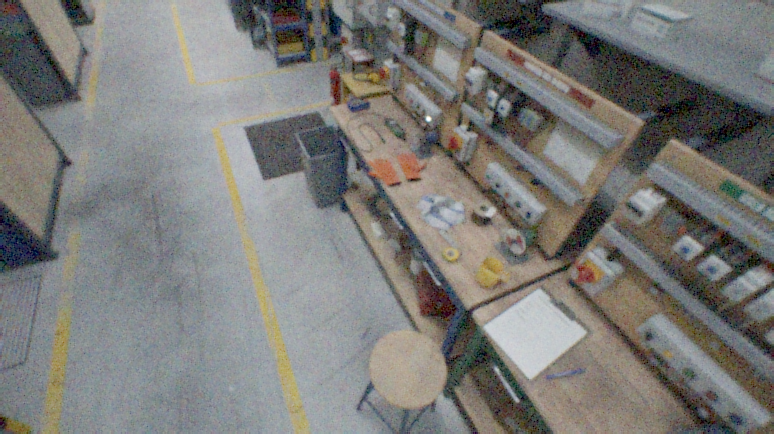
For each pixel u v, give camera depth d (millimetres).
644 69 1149
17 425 1683
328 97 4042
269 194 2947
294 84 4219
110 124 3543
